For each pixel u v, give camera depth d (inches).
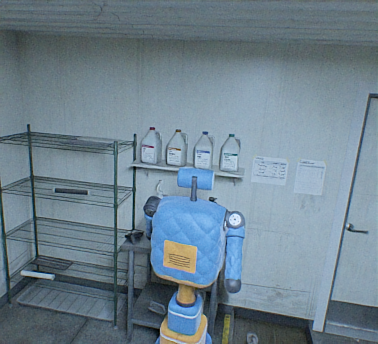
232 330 103.78
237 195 106.32
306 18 63.95
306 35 82.61
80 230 114.10
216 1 52.75
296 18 64.47
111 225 118.81
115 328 107.22
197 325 75.55
